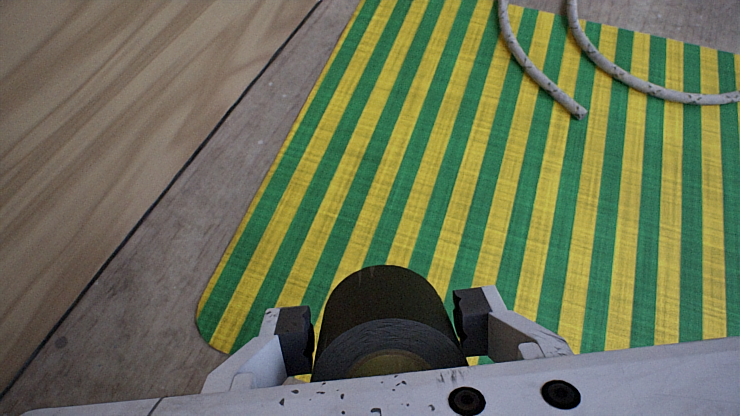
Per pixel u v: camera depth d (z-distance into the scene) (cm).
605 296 29.2
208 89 33.3
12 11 19.3
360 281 16.8
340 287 17.5
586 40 39.2
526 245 31.0
